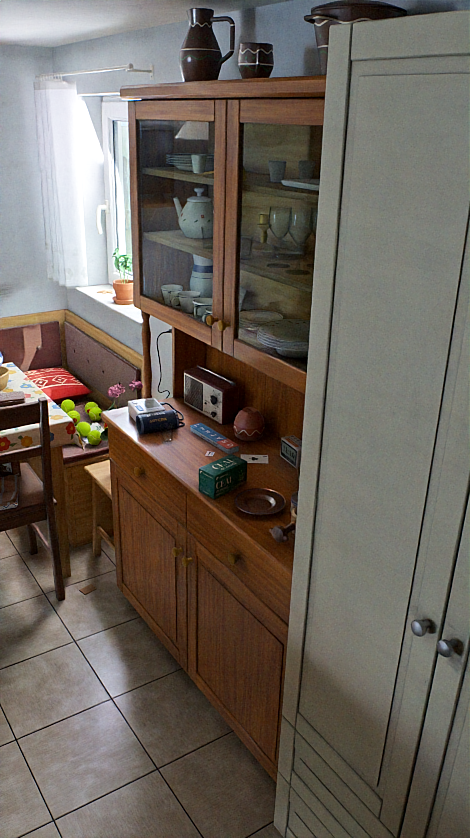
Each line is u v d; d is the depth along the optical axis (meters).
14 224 3.468
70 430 2.646
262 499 1.908
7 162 3.342
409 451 1.129
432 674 1.191
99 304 3.400
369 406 1.187
